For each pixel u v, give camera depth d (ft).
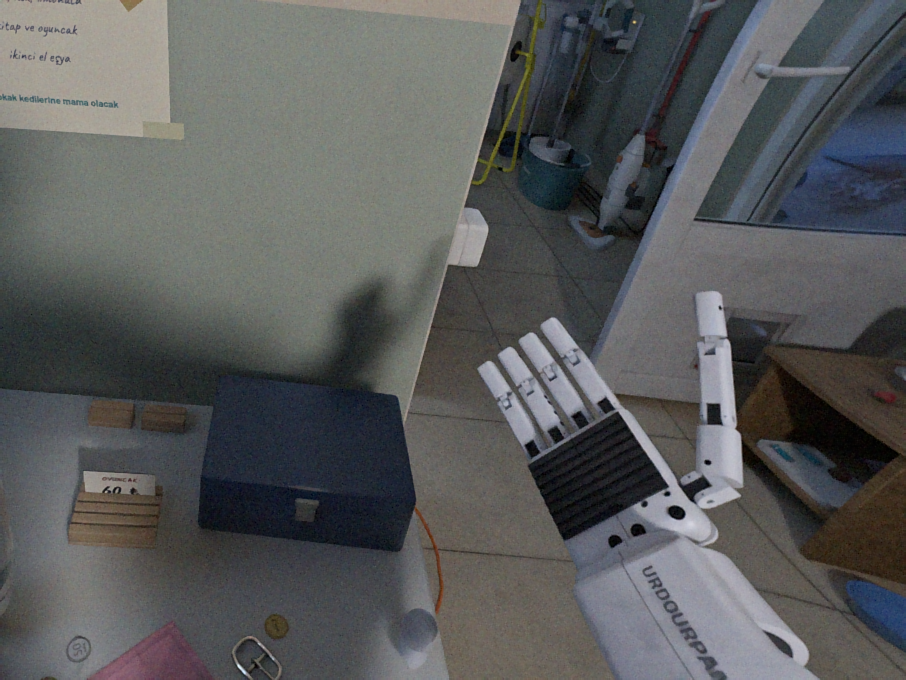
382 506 2.430
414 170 2.626
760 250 6.226
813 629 5.214
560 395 1.564
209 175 2.668
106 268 2.917
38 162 2.667
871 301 6.513
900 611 5.472
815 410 6.166
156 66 2.448
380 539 2.524
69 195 2.739
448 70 2.421
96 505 2.544
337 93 2.478
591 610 1.138
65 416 3.028
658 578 1.092
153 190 2.712
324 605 2.352
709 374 1.340
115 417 2.956
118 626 2.224
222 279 2.926
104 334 3.108
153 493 2.602
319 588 2.406
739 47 5.441
